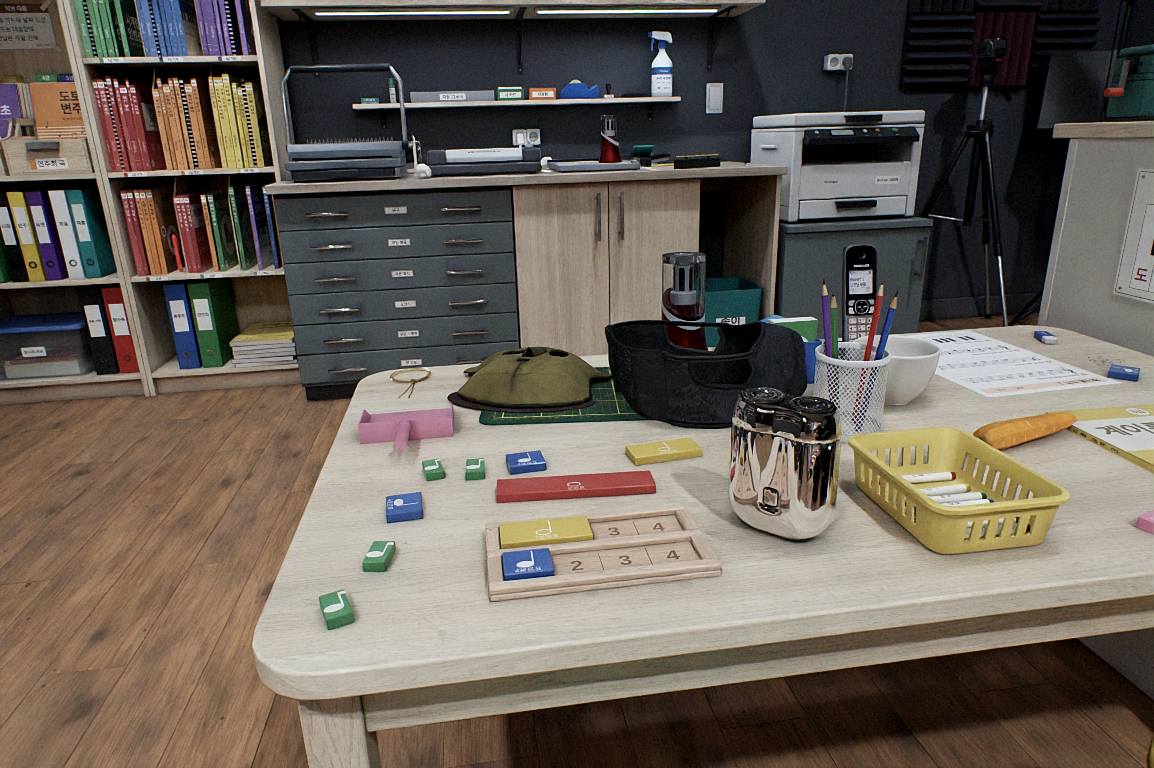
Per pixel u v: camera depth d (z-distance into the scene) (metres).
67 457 2.251
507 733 1.157
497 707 0.568
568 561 0.605
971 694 1.207
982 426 0.865
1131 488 0.709
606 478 0.740
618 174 2.529
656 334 1.001
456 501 0.723
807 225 2.722
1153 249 1.121
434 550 0.638
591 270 2.658
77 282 2.625
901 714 1.170
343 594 0.563
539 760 1.108
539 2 2.573
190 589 1.559
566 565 0.599
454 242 2.515
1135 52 1.237
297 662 0.505
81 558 1.690
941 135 3.277
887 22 3.091
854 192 2.777
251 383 2.855
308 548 0.647
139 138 2.545
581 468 0.787
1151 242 1.124
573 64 2.960
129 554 1.701
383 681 0.503
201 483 2.050
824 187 2.754
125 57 2.435
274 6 2.465
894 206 2.816
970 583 0.570
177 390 2.821
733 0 2.665
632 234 2.640
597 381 1.057
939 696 1.205
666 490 0.733
